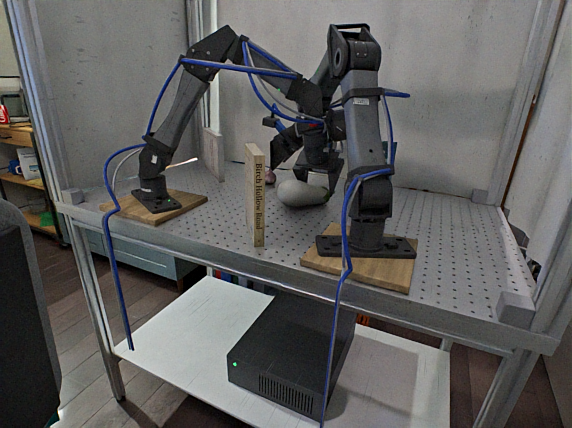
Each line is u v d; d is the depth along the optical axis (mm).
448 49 906
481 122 933
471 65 900
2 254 369
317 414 899
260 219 635
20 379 423
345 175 1170
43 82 750
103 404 1170
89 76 887
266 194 971
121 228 772
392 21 942
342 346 1031
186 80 701
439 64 927
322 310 1195
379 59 600
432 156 1031
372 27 964
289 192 822
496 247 693
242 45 663
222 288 1496
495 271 601
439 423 915
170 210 781
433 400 986
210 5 1174
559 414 1183
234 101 1260
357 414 937
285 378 911
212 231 719
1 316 379
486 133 934
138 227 741
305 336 1068
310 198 854
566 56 669
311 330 1095
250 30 1140
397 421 919
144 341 1172
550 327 439
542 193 711
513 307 448
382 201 584
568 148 570
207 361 1100
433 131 1002
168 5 1097
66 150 896
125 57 1002
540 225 630
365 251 598
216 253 662
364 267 569
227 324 1275
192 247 687
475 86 914
